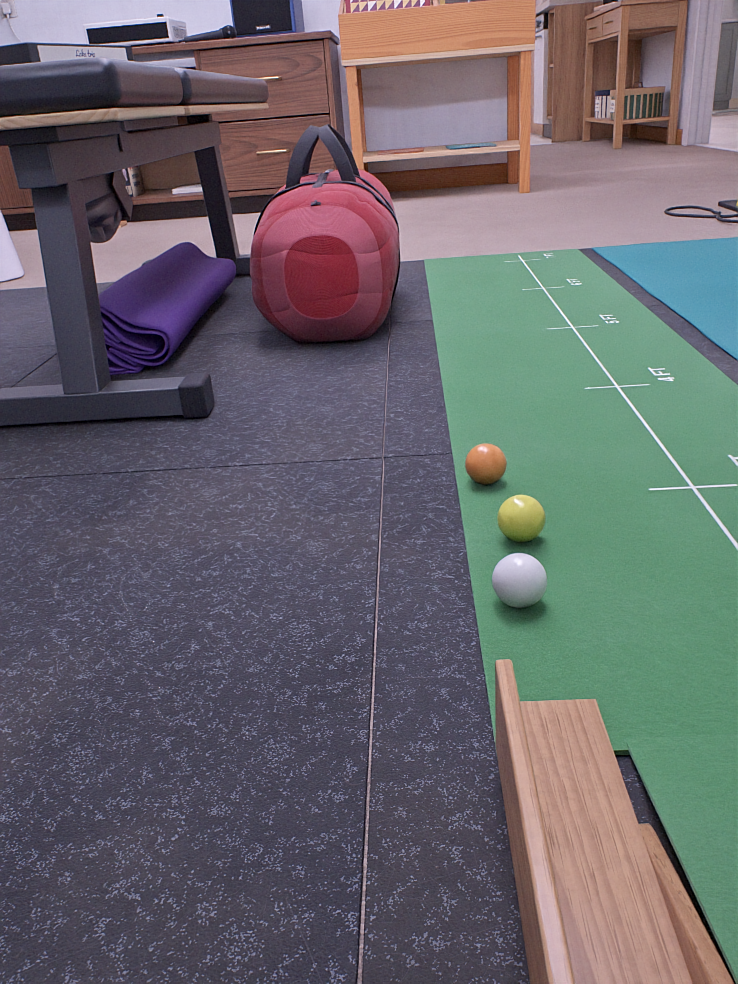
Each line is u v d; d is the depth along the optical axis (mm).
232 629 632
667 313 1377
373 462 903
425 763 490
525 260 1872
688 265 1687
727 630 577
